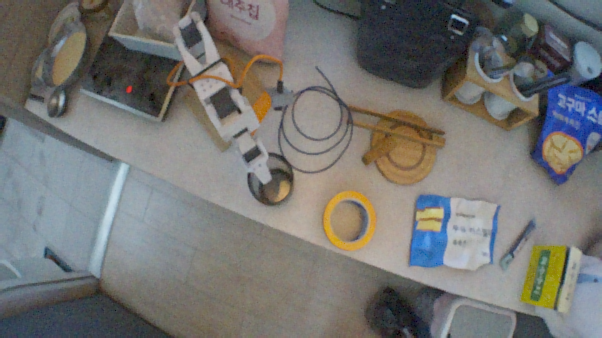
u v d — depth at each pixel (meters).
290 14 0.728
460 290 0.620
